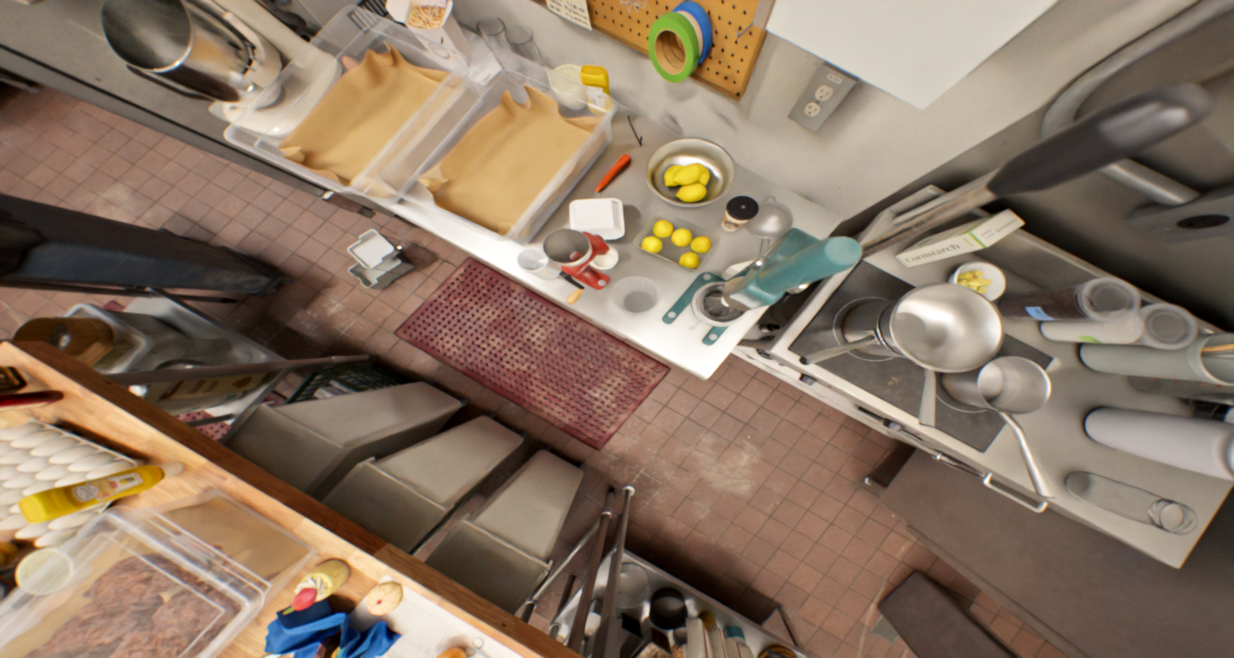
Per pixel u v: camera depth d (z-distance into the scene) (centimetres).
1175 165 42.2
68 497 49.8
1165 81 36.0
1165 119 11.4
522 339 154.2
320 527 61.4
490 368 152.7
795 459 151.6
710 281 74.1
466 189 76.7
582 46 76.2
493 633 59.8
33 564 53.7
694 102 74.9
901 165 62.9
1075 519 73.5
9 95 164.8
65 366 65.5
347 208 127.9
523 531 89.9
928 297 55.9
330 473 86.5
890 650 143.9
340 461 86.5
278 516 61.4
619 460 150.7
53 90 165.1
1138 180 44.0
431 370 153.6
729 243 76.9
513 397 151.7
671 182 74.0
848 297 67.5
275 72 67.5
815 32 28.1
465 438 117.9
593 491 149.1
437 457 100.6
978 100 46.6
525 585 81.6
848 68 29.4
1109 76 36.3
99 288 116.5
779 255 33.1
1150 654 64.4
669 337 74.6
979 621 127.3
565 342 154.3
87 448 59.2
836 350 52.3
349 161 77.2
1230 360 54.9
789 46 52.7
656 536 147.6
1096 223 54.4
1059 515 88.5
